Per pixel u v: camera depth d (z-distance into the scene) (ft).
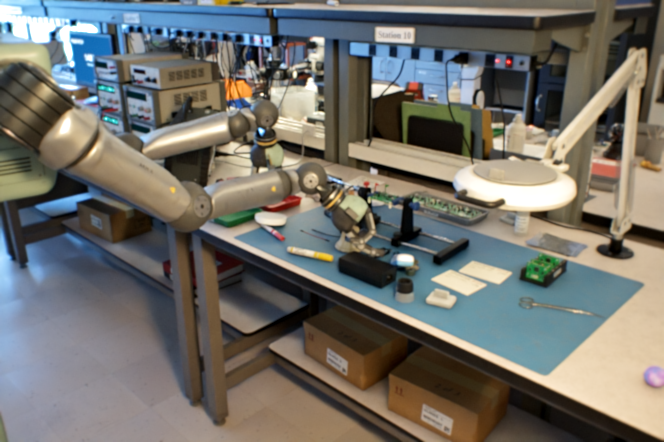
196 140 4.961
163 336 8.891
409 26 5.303
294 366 7.134
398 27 5.388
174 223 3.769
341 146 7.650
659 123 14.164
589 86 5.430
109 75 8.482
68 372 8.092
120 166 3.329
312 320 7.142
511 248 5.259
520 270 4.860
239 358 8.349
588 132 5.700
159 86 7.753
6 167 3.378
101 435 6.956
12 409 7.399
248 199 4.191
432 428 5.999
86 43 10.417
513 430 6.020
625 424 3.196
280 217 5.808
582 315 4.201
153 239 10.610
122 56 8.712
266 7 6.490
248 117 5.045
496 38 4.759
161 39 13.247
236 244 5.421
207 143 5.017
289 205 6.245
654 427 3.157
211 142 5.023
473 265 4.948
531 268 4.666
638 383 3.501
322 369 7.001
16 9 11.378
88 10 9.406
